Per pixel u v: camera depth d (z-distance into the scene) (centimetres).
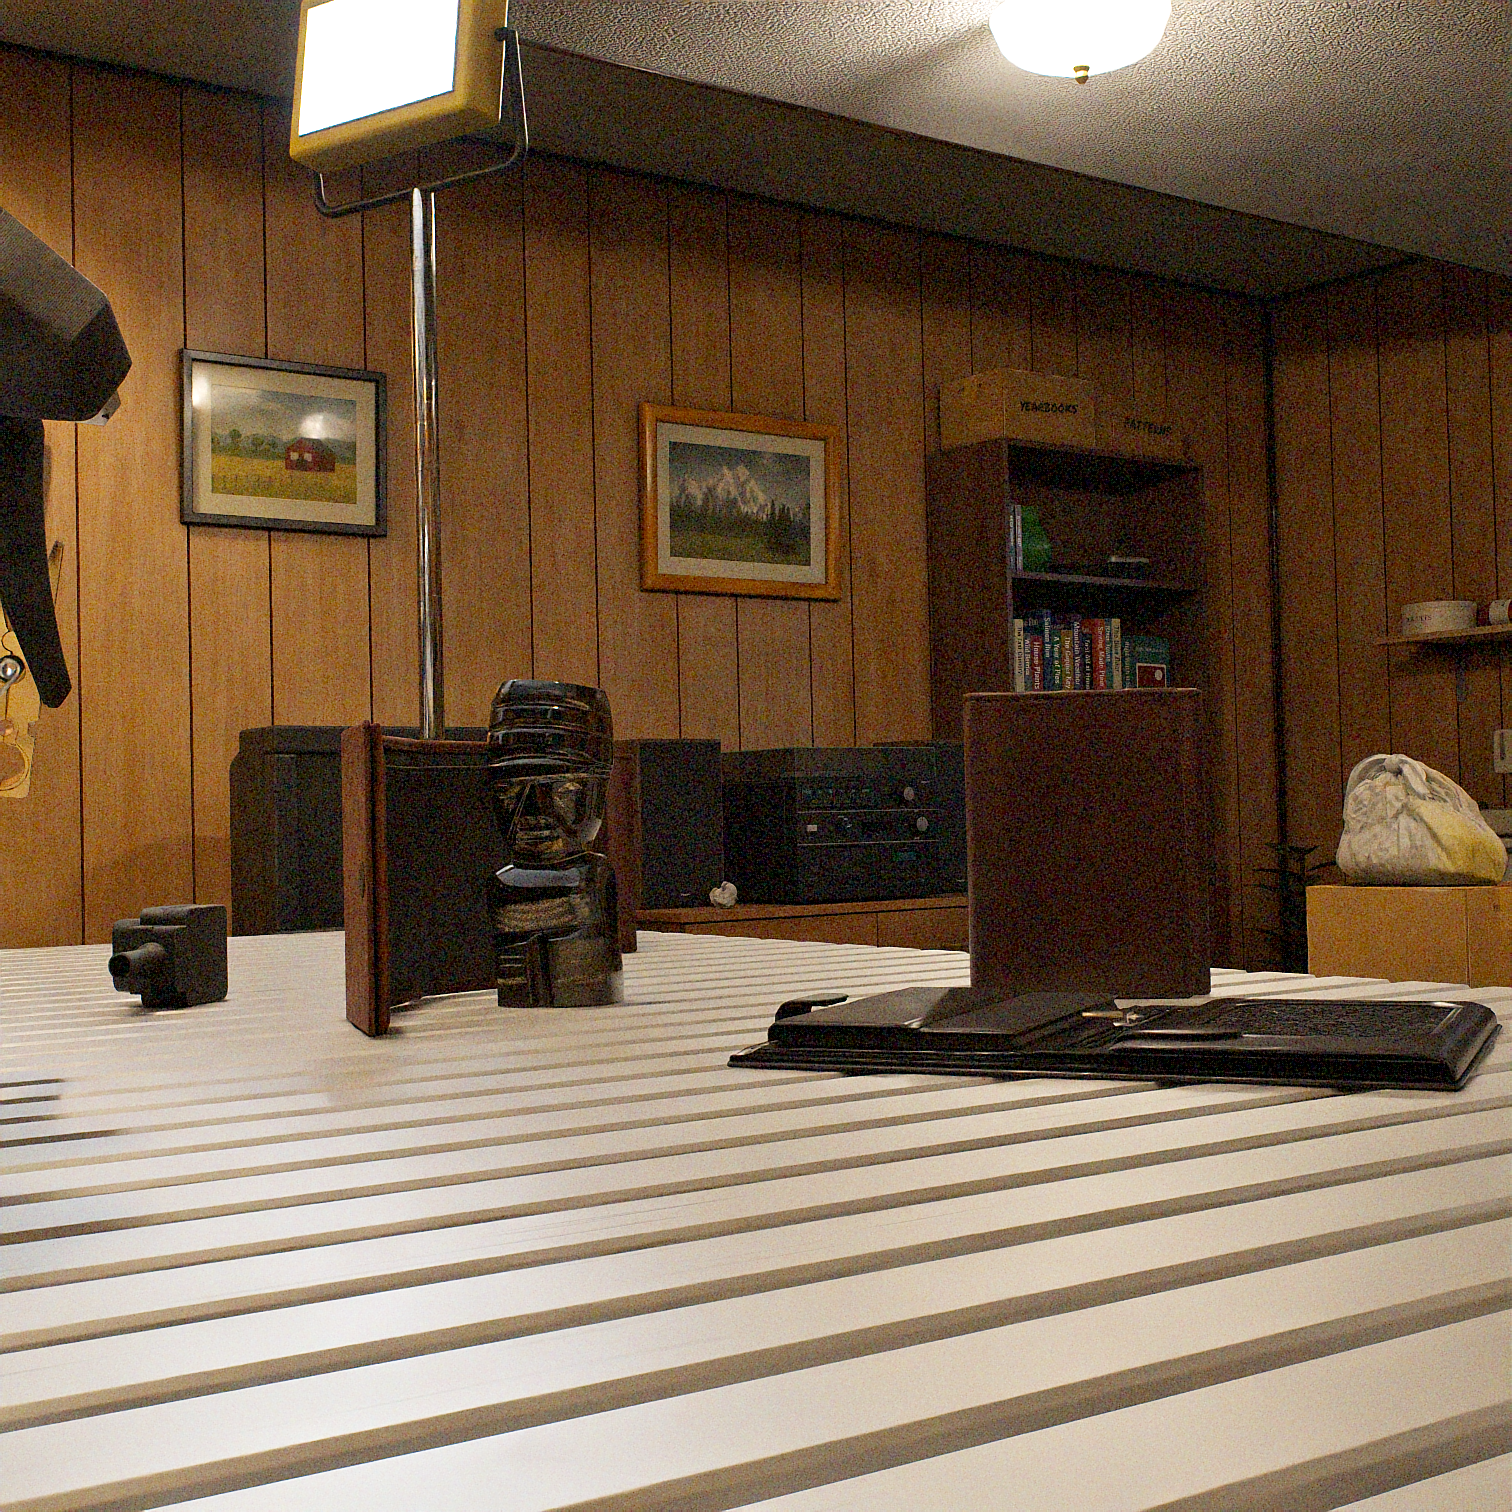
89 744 400.9
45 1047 63.1
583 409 472.4
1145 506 570.8
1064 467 548.4
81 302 47.0
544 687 73.2
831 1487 20.0
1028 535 526.6
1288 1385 23.1
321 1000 78.1
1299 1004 59.4
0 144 394.8
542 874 73.1
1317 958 335.5
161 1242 32.7
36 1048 62.9
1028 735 71.0
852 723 517.1
